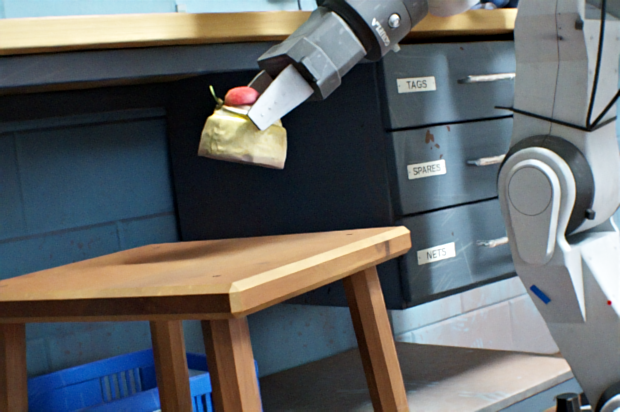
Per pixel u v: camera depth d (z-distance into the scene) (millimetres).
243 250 975
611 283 1395
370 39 974
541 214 1368
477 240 1806
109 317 804
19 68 1257
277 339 2360
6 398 901
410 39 1811
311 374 2262
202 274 825
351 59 950
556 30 1352
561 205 1358
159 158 2166
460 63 1793
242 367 787
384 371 1002
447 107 1766
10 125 1945
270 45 1520
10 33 1200
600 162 1389
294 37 980
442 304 2727
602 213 1421
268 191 1926
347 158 1759
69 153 2028
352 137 1743
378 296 1000
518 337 2936
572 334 1416
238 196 1995
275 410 1991
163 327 1115
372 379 1007
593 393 1406
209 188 2062
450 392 1962
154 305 779
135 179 2127
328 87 934
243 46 1488
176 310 770
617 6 1433
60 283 882
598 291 1383
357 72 1713
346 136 1753
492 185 1839
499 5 2505
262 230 1955
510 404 1887
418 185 1713
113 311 799
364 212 1746
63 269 1001
